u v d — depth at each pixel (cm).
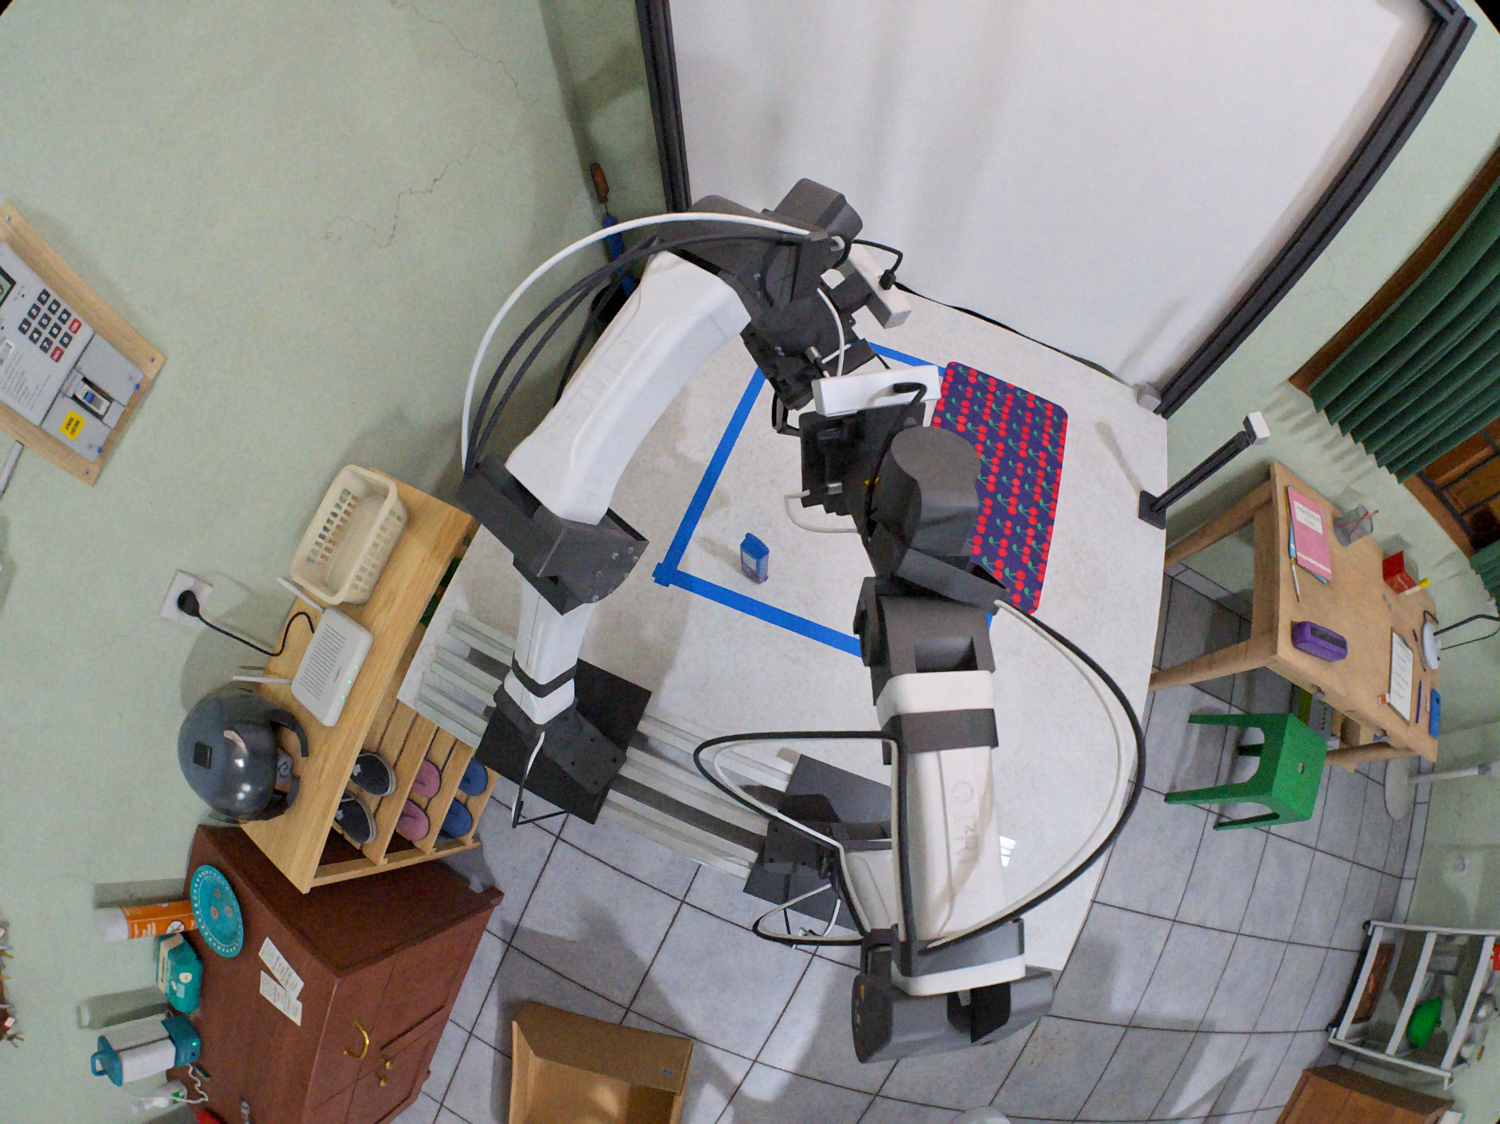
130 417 41.1
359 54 44.1
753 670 75.5
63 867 32.5
